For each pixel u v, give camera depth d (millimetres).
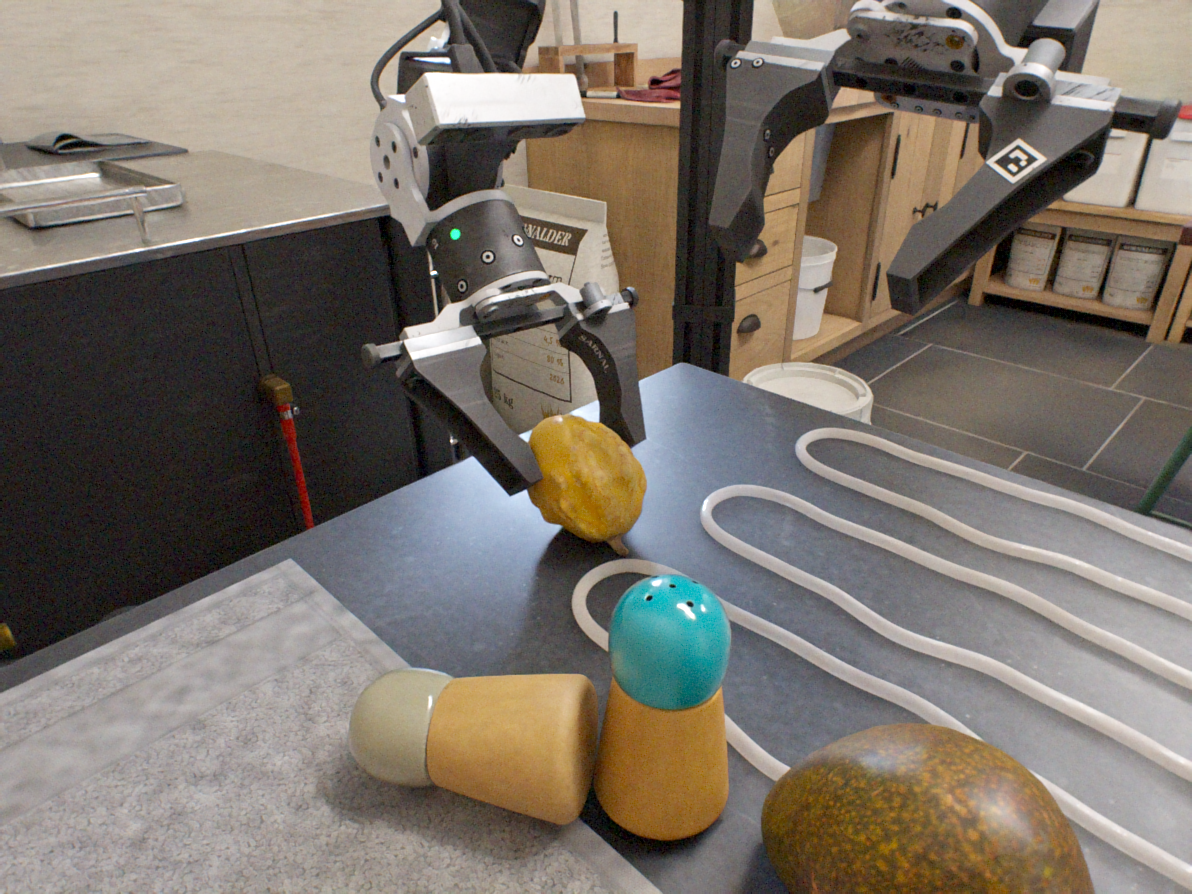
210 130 1565
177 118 1517
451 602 383
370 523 445
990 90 280
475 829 270
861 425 541
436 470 1025
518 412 2178
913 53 306
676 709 249
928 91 303
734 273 767
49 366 674
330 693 327
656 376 622
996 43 287
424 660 349
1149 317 2790
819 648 351
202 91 1533
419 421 982
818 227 2627
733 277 769
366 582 398
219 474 815
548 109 396
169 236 733
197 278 736
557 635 361
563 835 268
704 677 244
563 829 270
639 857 265
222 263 748
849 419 549
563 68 2022
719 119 703
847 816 207
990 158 269
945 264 286
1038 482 471
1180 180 2589
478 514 452
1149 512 1421
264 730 310
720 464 497
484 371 2290
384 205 847
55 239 730
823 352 2487
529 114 389
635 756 256
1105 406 2347
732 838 270
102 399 712
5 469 675
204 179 1010
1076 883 187
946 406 2367
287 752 301
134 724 314
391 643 359
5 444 669
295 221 783
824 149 2287
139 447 749
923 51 299
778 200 2023
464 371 396
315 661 344
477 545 425
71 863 262
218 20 1513
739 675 337
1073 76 276
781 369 1984
